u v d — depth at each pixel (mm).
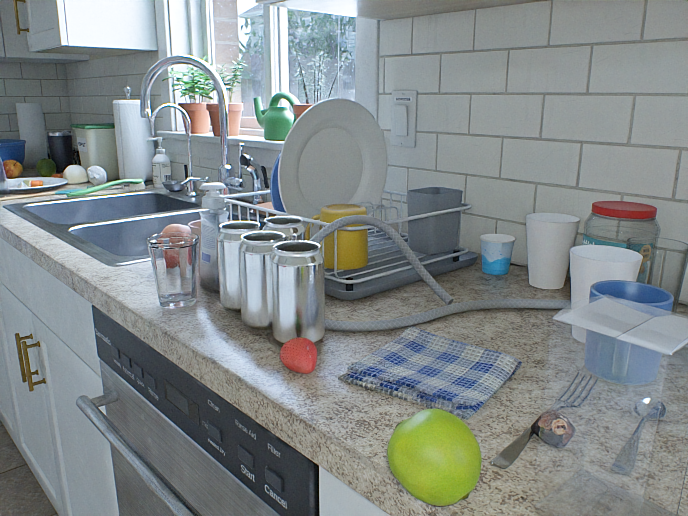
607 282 665
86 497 1323
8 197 1738
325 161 1101
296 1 984
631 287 664
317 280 696
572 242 920
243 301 761
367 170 1170
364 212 949
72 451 1341
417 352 683
